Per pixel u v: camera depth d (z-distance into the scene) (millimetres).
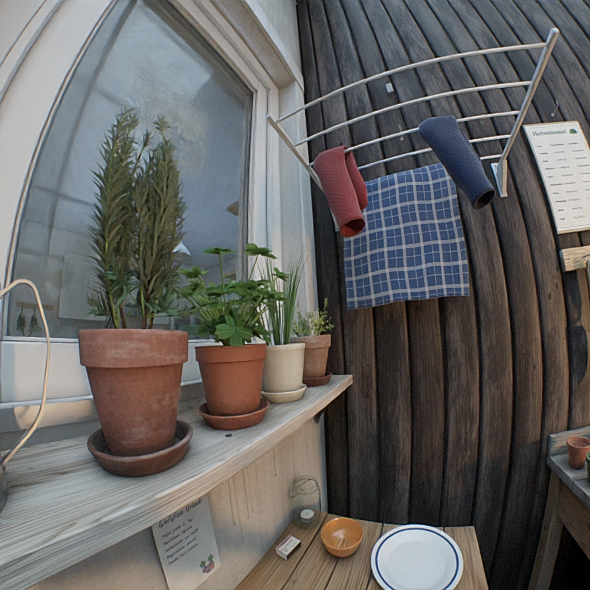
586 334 355
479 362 541
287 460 530
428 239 541
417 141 650
